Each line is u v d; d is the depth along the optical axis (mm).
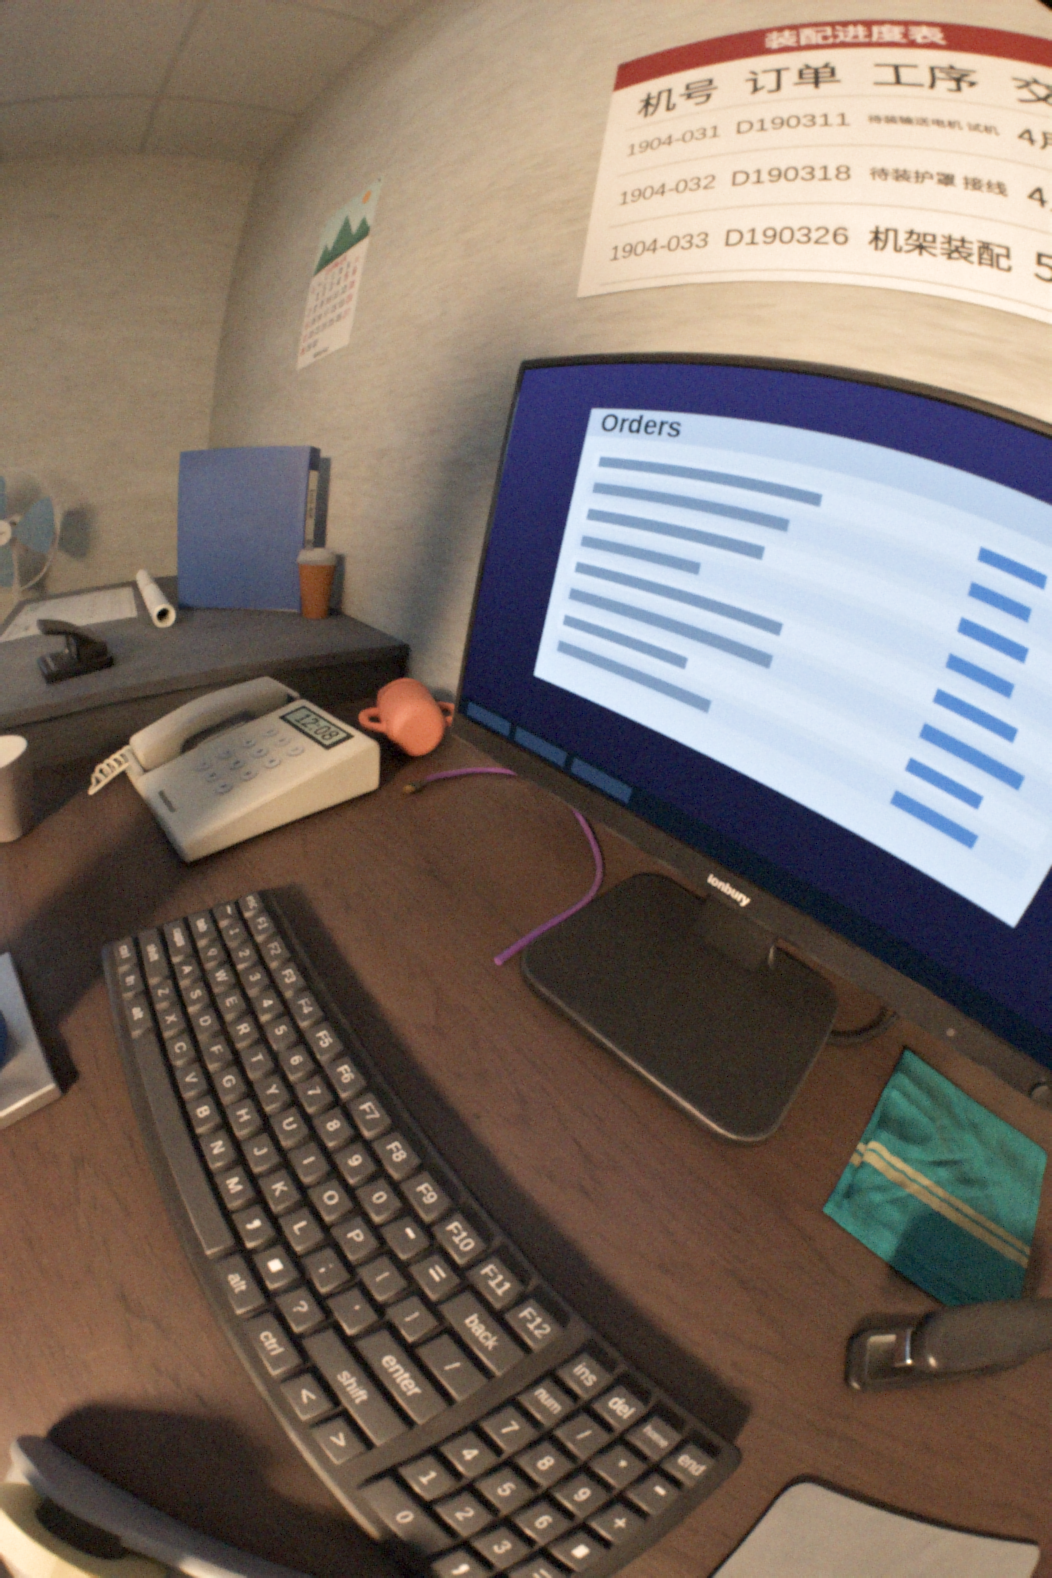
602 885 459
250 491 805
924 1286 158
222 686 654
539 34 218
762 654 243
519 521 331
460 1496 82
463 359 570
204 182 894
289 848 436
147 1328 121
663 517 262
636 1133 262
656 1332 163
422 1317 150
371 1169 205
